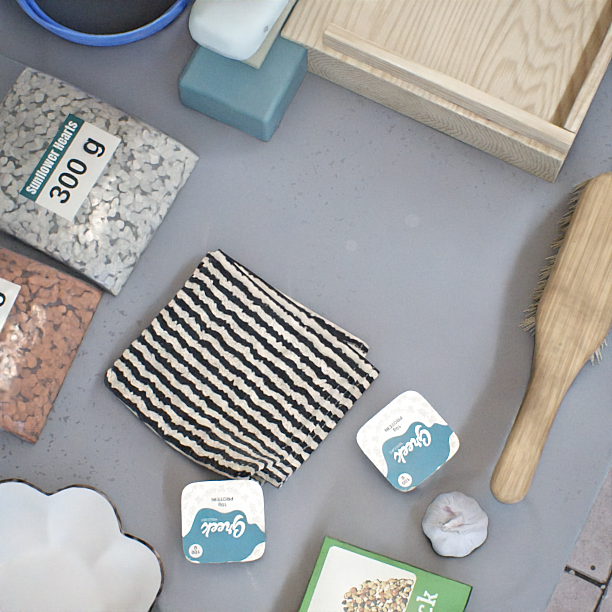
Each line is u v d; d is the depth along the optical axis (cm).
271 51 135.3
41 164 133.5
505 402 133.0
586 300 128.5
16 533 128.3
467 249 136.3
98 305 134.9
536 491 131.1
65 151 133.8
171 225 136.7
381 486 131.2
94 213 132.9
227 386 131.5
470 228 136.7
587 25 135.5
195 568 129.4
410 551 129.9
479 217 137.0
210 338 132.5
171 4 141.6
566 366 126.8
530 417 125.4
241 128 137.6
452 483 131.3
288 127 138.9
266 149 138.4
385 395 133.1
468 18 135.6
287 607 128.7
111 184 133.5
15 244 136.2
